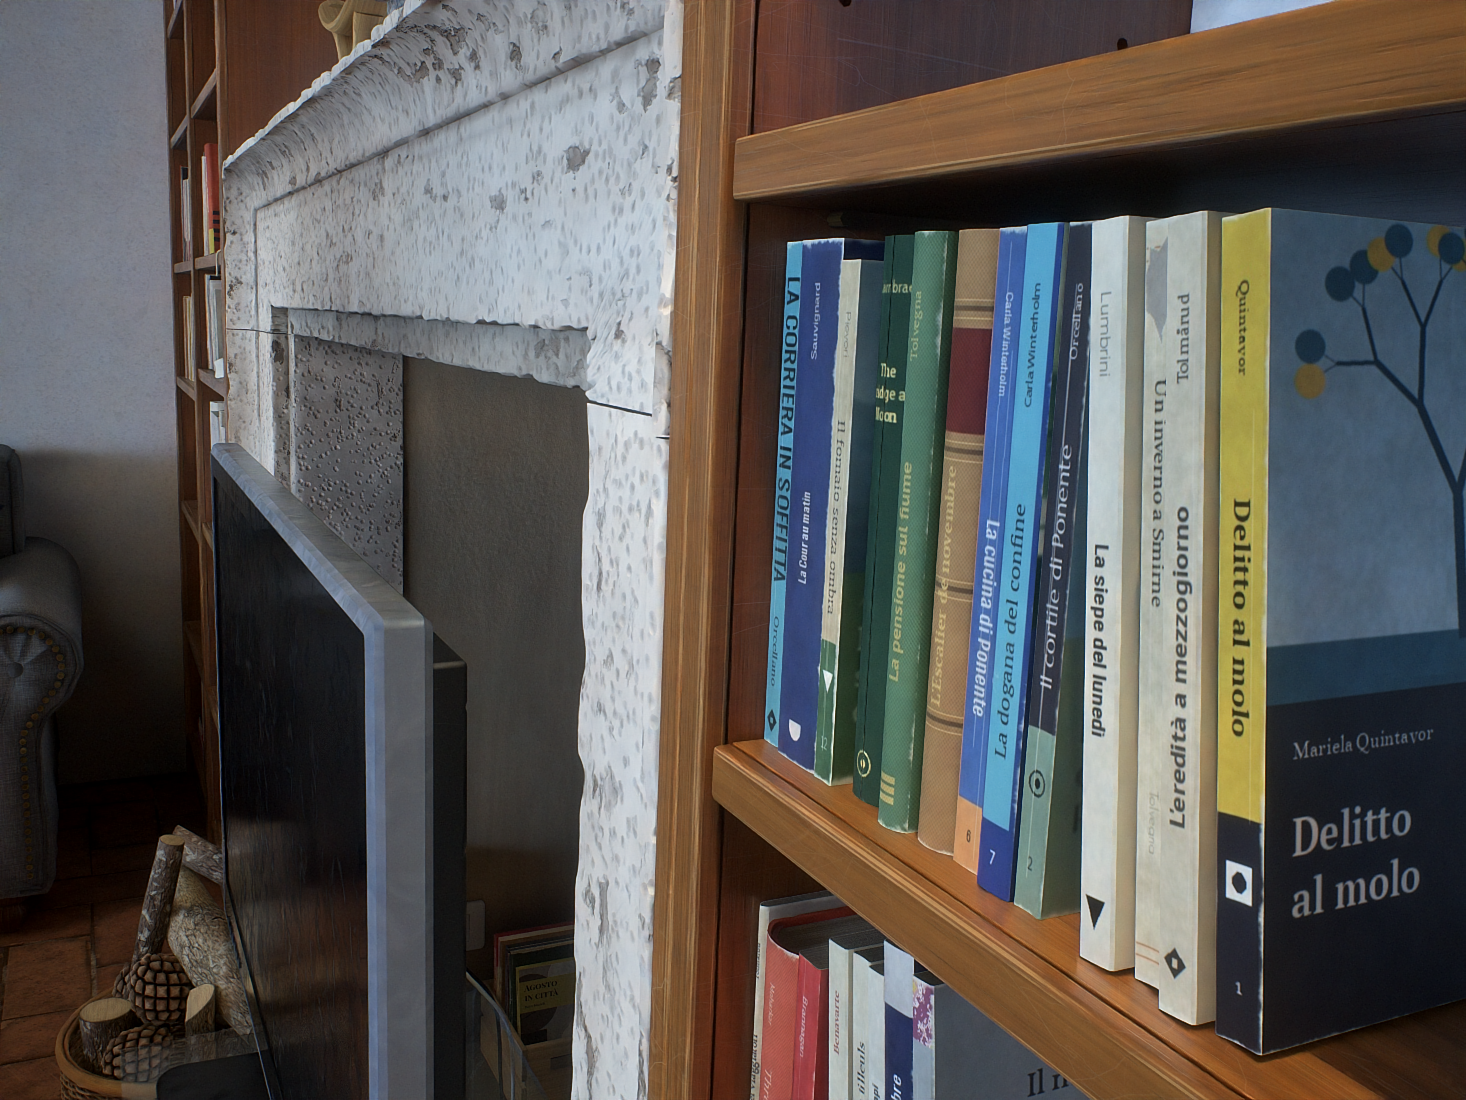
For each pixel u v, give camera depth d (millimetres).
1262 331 276
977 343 365
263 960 1293
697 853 490
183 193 2835
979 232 361
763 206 456
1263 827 281
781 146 414
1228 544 287
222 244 1953
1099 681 319
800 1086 467
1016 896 357
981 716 371
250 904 1385
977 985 340
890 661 403
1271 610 279
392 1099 771
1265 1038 284
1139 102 275
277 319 1809
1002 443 358
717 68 445
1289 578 281
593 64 658
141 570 3110
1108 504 314
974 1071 402
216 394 2527
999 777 359
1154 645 310
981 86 323
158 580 3130
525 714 2035
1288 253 276
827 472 437
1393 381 292
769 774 452
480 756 2014
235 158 1776
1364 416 288
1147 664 312
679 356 483
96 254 2956
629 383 633
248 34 1916
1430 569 300
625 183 632
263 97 1939
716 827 491
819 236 467
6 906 2368
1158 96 270
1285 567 280
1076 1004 307
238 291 1944
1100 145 287
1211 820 295
